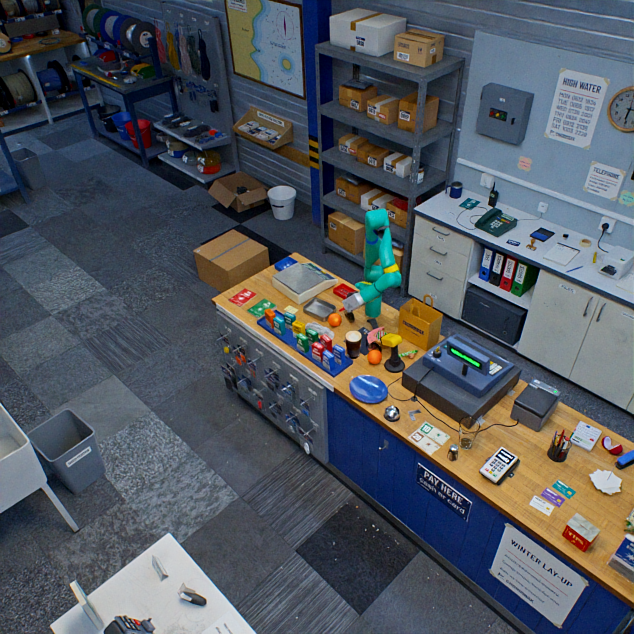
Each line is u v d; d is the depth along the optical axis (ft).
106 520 11.383
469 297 14.341
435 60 12.723
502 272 13.638
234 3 17.354
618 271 11.595
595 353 12.478
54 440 11.872
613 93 11.073
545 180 12.949
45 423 11.548
